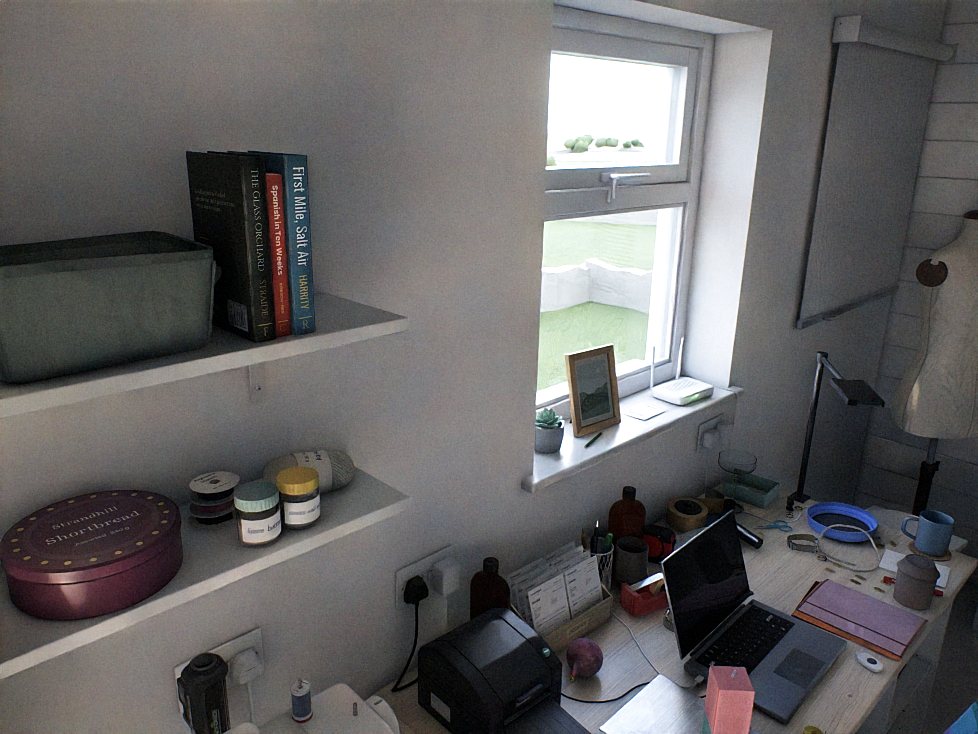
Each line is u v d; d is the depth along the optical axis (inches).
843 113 92.97
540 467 67.98
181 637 45.56
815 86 87.63
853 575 74.19
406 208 49.99
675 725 53.34
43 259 34.62
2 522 37.03
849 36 86.24
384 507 43.55
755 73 80.06
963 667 104.80
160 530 35.62
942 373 100.00
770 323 94.00
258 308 35.73
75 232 36.32
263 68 40.97
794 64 82.85
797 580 73.18
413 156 49.41
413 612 59.76
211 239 37.20
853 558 77.15
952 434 101.60
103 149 36.34
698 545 63.93
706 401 85.27
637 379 87.39
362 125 46.16
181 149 38.91
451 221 53.04
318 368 48.02
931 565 68.65
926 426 101.49
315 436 49.09
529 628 55.90
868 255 110.10
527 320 61.26
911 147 112.58
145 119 37.36
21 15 32.83
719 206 86.01
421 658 54.68
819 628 66.18
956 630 112.58
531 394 63.85
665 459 83.06
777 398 101.03
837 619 67.09
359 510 43.12
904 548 79.20
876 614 67.80
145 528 35.77
